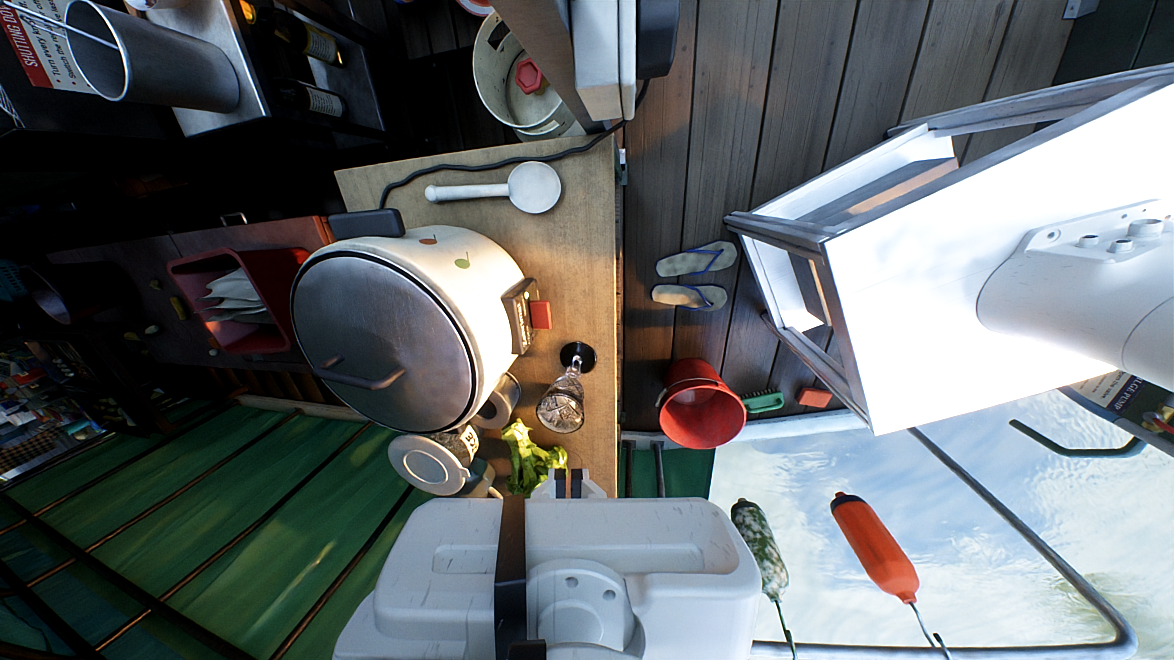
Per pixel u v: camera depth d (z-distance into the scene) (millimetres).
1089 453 669
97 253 1050
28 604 741
